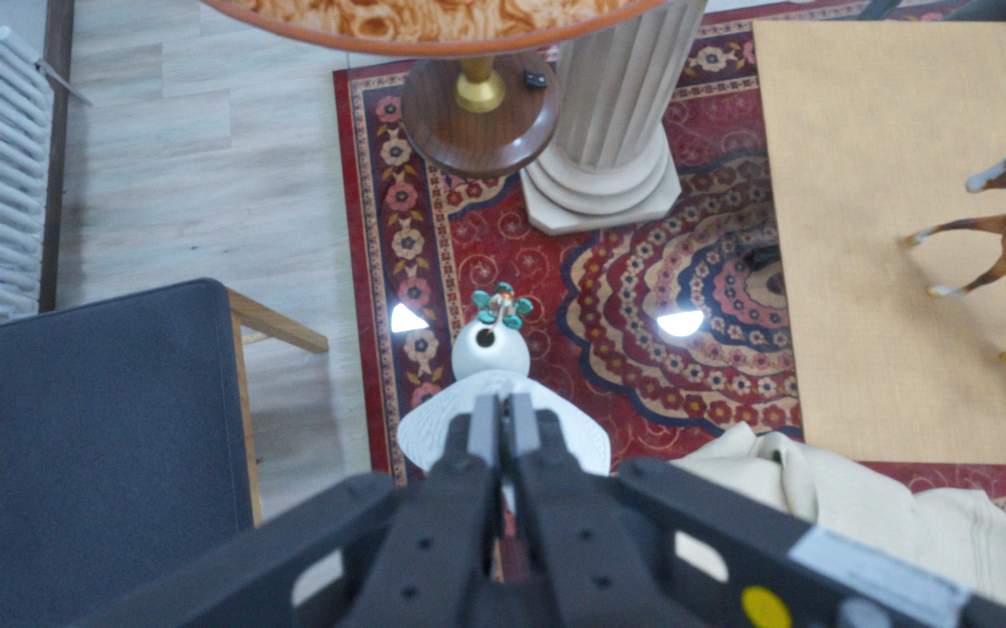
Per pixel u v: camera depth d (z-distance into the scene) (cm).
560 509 7.7
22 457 68.5
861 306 42.8
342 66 141.4
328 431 115.7
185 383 70.1
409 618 5.8
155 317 72.7
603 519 7.4
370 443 114.3
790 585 7.0
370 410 116.2
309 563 8.1
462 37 18.5
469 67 41.0
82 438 68.9
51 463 68.2
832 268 43.8
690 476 9.3
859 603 6.3
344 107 137.2
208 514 65.9
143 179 133.2
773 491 37.4
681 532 8.4
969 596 6.3
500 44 18.6
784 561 7.0
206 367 70.9
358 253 126.2
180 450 67.7
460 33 18.4
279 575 7.6
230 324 75.2
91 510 66.5
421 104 46.0
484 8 17.9
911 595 6.3
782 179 46.0
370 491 9.4
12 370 70.7
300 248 127.5
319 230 128.6
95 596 63.5
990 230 37.9
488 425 12.1
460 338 32.5
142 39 144.9
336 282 125.0
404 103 46.8
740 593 7.7
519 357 33.9
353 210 129.3
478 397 13.9
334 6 18.1
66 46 142.5
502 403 14.3
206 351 71.6
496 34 18.5
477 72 41.7
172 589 7.2
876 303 42.9
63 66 140.1
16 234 104.2
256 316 87.1
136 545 65.1
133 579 64.0
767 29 50.3
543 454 10.1
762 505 8.3
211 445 68.2
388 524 9.2
